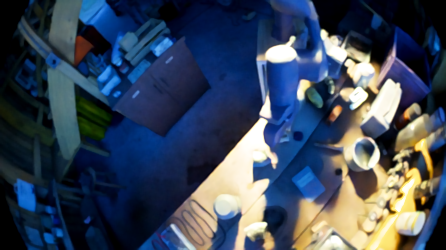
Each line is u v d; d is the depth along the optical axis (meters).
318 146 0.564
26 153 1.172
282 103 0.441
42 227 0.771
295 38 0.709
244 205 0.569
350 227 0.424
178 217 0.612
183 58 1.378
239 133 1.612
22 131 1.221
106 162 1.975
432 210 0.140
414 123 0.299
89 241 1.210
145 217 1.527
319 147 0.571
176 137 1.794
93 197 1.824
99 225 1.345
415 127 0.291
